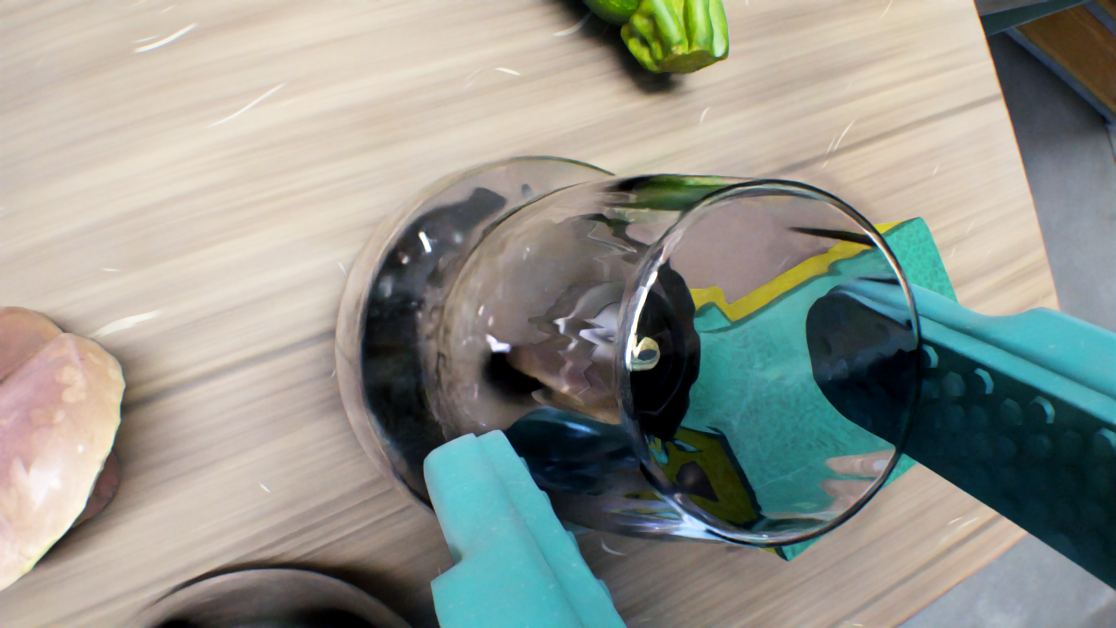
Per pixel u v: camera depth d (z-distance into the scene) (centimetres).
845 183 23.2
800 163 22.6
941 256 24.4
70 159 16.3
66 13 16.2
